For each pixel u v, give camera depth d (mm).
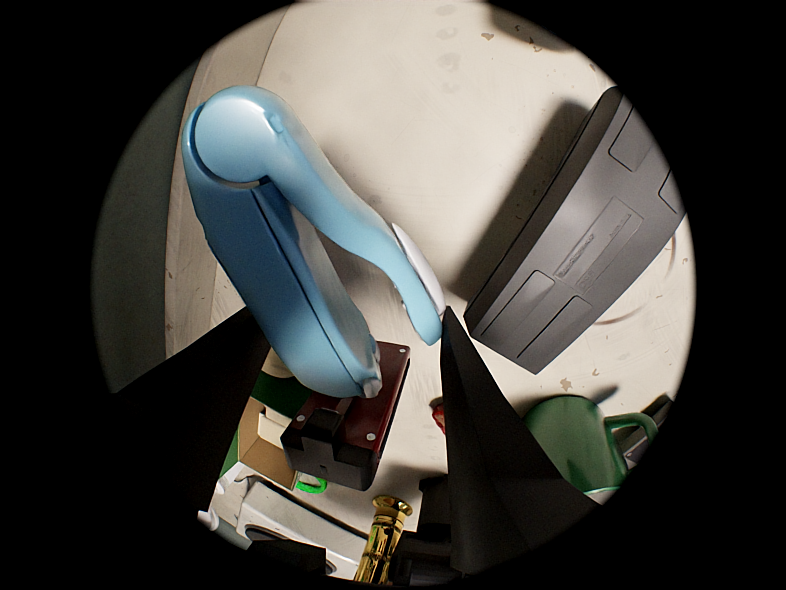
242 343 83
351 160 187
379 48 154
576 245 114
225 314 279
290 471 294
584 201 106
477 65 146
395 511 320
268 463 292
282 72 173
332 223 61
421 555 196
